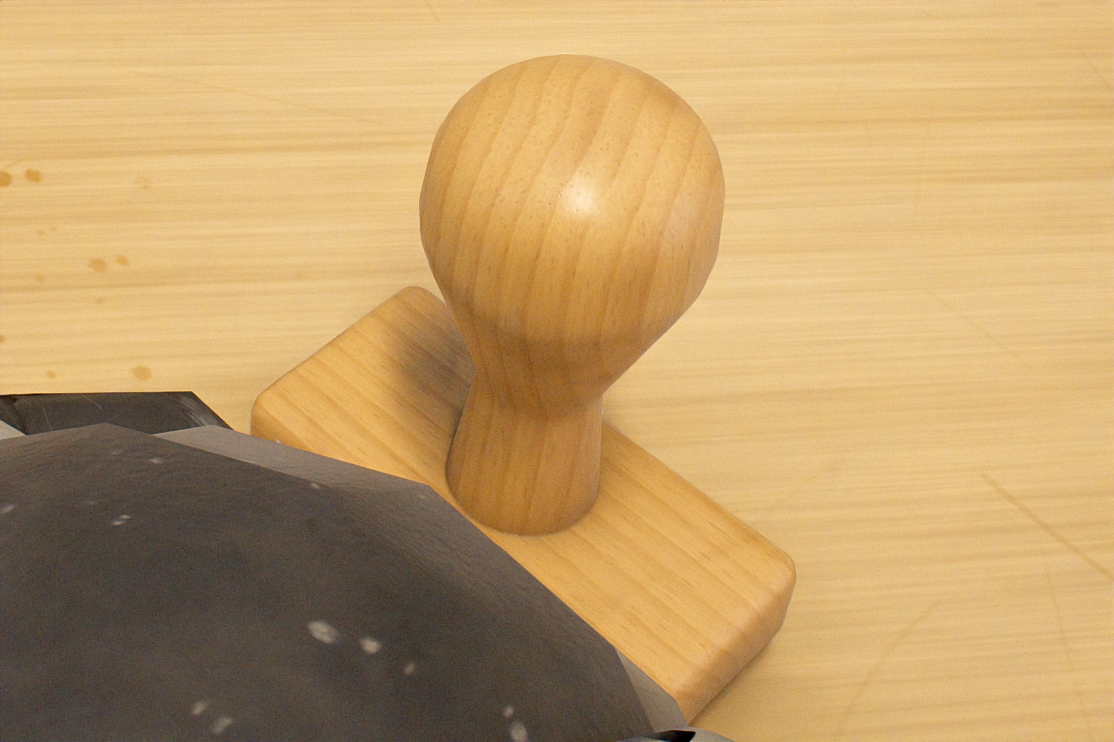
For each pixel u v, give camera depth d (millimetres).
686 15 366
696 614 259
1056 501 300
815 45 365
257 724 55
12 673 55
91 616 57
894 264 330
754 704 271
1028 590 289
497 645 61
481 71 350
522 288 230
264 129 335
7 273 308
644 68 355
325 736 55
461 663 59
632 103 234
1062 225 340
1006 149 351
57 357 298
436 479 269
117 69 341
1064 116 359
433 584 62
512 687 60
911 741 270
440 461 271
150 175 325
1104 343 323
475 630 61
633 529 267
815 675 275
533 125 231
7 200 318
